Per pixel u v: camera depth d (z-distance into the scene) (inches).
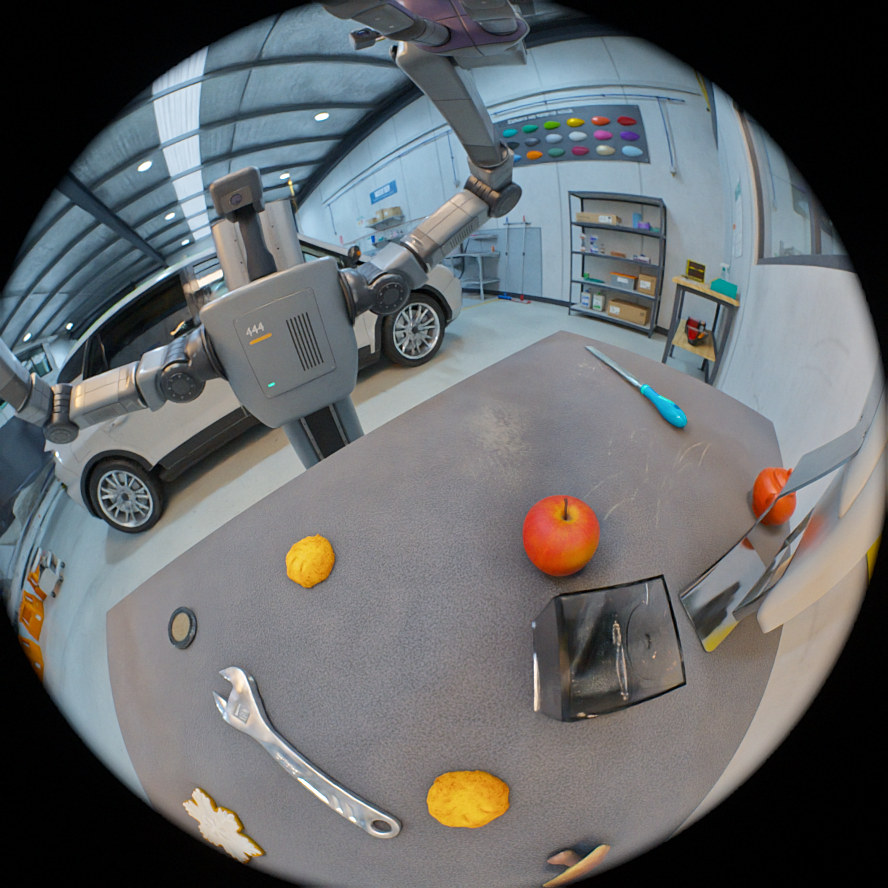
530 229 125.43
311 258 385.34
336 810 2.37
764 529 6.05
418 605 8.20
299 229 361.43
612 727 3.79
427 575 9.02
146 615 7.02
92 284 109.40
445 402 17.31
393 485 12.54
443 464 13.14
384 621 7.86
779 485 5.31
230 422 59.35
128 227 85.74
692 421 12.56
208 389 51.65
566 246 116.61
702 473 9.65
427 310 85.06
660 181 53.24
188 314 311.42
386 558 9.73
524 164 96.16
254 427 80.14
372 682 6.25
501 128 84.55
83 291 100.18
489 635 7.11
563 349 21.79
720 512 7.81
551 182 95.21
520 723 4.77
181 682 5.00
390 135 132.42
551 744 4.00
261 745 3.98
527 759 3.79
